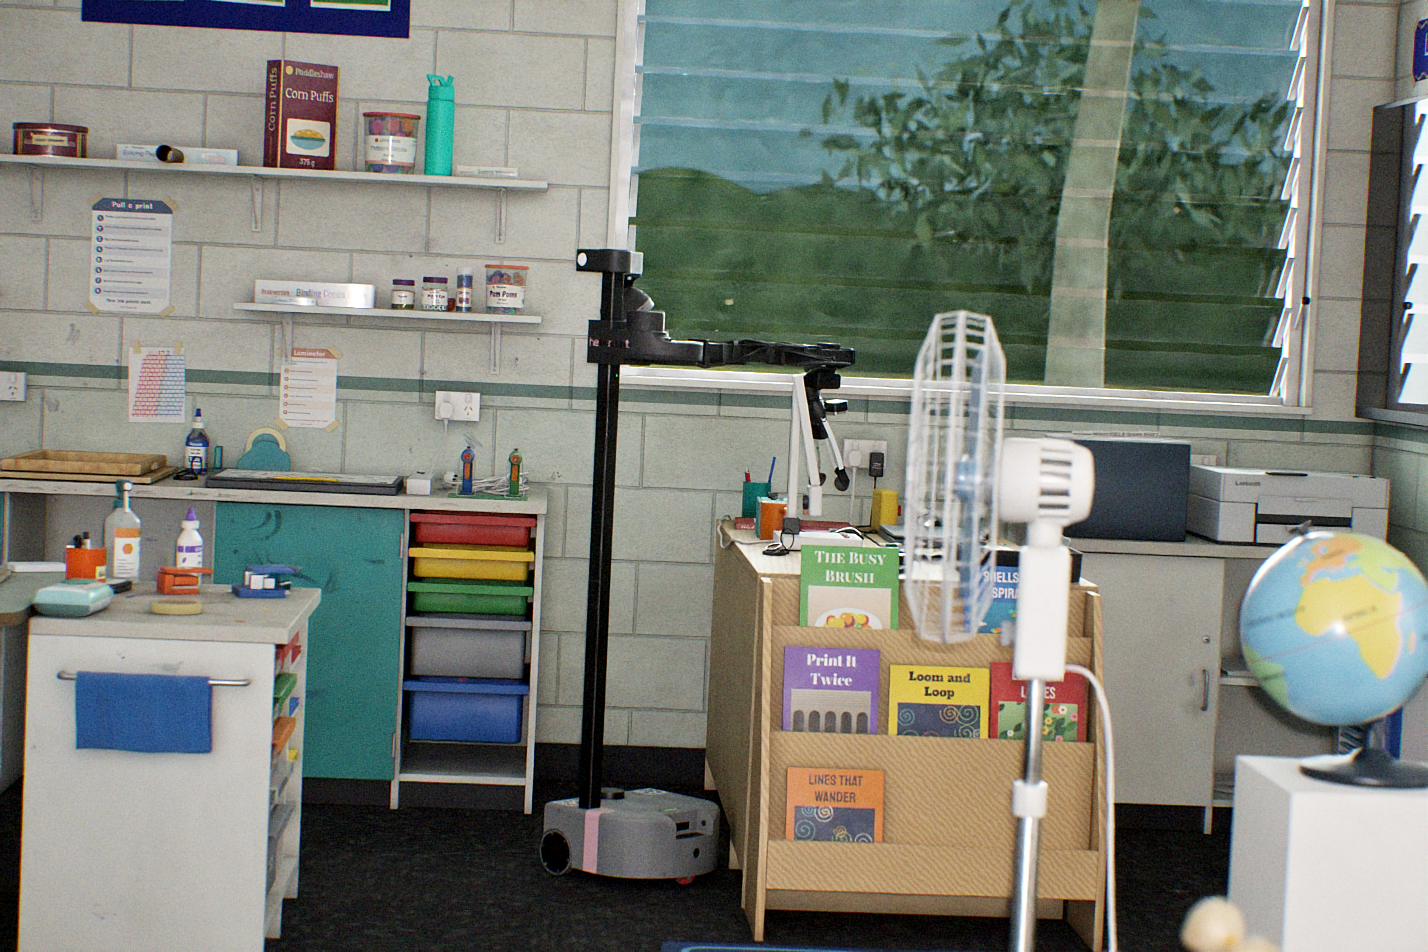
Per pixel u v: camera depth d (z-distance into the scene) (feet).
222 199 23.925
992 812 18.811
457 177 23.257
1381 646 11.247
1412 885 11.199
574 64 24.042
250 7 23.837
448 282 24.086
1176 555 24.510
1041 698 11.695
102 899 16.706
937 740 18.758
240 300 23.986
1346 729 20.549
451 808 22.755
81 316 23.911
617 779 24.409
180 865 16.723
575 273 24.149
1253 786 11.747
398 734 22.583
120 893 16.711
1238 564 24.549
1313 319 24.547
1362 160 24.516
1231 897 12.033
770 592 18.946
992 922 19.369
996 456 11.200
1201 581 23.033
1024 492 11.515
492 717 22.652
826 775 18.687
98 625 16.604
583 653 24.351
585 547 24.296
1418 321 22.746
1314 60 24.635
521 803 22.811
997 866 18.525
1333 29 24.431
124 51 23.800
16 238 23.837
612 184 24.097
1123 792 23.099
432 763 23.176
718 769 22.493
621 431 24.255
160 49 23.818
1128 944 18.874
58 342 23.912
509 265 23.537
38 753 16.631
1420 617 11.344
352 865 20.285
